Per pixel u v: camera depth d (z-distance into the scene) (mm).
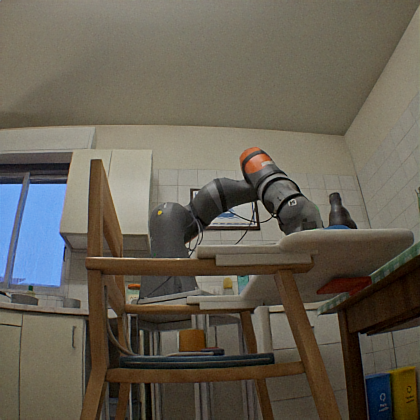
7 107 2462
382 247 599
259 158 1309
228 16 1996
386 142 2440
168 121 2859
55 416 1269
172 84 2496
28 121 2652
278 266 565
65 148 2476
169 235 1324
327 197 2769
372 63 2342
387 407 1728
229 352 1595
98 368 454
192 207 1451
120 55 2202
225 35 2131
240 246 564
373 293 861
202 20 2013
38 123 2693
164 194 2580
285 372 493
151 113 2756
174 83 2489
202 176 2700
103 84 2420
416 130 2064
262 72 2440
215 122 2911
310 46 2224
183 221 1382
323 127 3021
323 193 2782
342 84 2551
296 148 2972
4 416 1208
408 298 706
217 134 2924
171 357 517
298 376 1571
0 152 2388
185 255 1329
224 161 2797
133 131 2827
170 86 2513
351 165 2976
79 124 2777
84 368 1425
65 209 2062
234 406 1466
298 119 2919
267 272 581
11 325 1445
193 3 1892
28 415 1241
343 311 1007
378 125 2540
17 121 2628
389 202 2418
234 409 1459
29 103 2471
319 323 1718
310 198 2740
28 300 1610
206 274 570
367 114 2697
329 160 2963
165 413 1409
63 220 2025
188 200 2583
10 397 1263
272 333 1666
